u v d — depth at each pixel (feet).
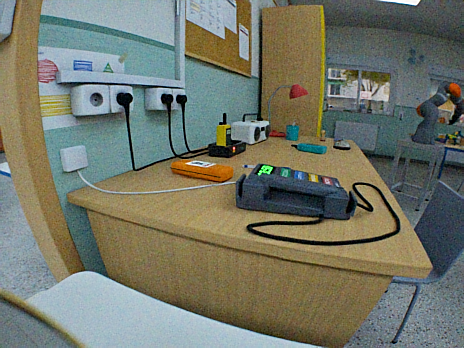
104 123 1.898
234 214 1.366
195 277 1.478
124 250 1.695
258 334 0.806
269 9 4.597
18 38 1.001
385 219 1.250
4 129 1.352
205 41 2.961
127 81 1.915
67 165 1.569
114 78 1.777
